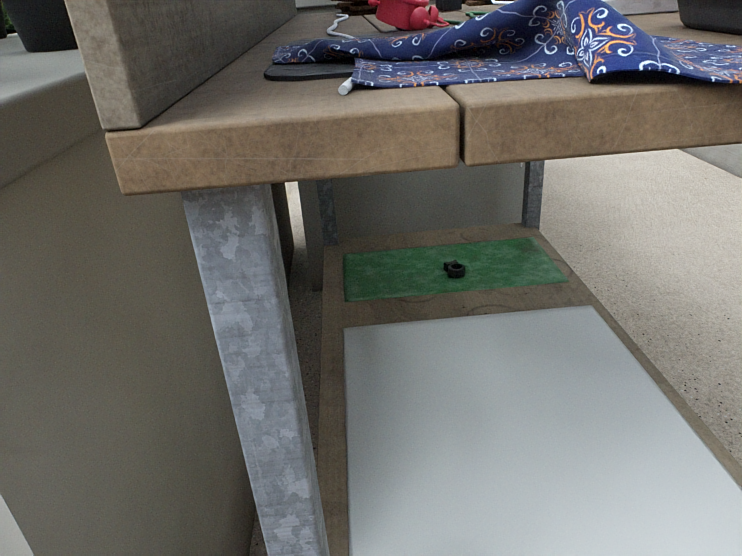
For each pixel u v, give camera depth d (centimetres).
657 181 244.8
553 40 30.9
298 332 156.0
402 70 32.3
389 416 88.1
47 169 42.4
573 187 245.2
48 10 69.9
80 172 47.5
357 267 135.5
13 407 35.8
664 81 25.4
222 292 30.0
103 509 46.2
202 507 72.2
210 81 36.0
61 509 40.1
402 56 34.4
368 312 116.9
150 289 61.0
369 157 25.1
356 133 24.5
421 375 96.7
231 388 33.1
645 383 91.0
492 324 109.4
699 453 77.3
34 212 40.1
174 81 29.0
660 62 24.2
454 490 74.4
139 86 23.9
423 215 166.7
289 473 36.6
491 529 68.8
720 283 164.1
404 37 34.8
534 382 93.0
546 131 25.1
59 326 42.0
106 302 50.2
